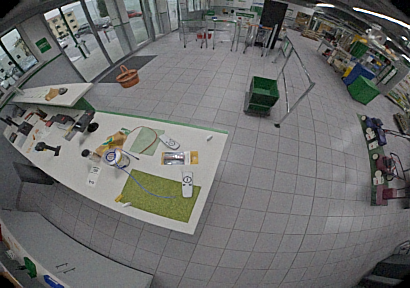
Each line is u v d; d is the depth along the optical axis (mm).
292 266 1019
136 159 763
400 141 1896
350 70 2485
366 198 1364
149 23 2817
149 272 1015
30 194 1320
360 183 1493
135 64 2786
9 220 489
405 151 1747
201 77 2450
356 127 2002
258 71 2617
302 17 4855
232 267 1082
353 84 2332
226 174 1618
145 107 2090
